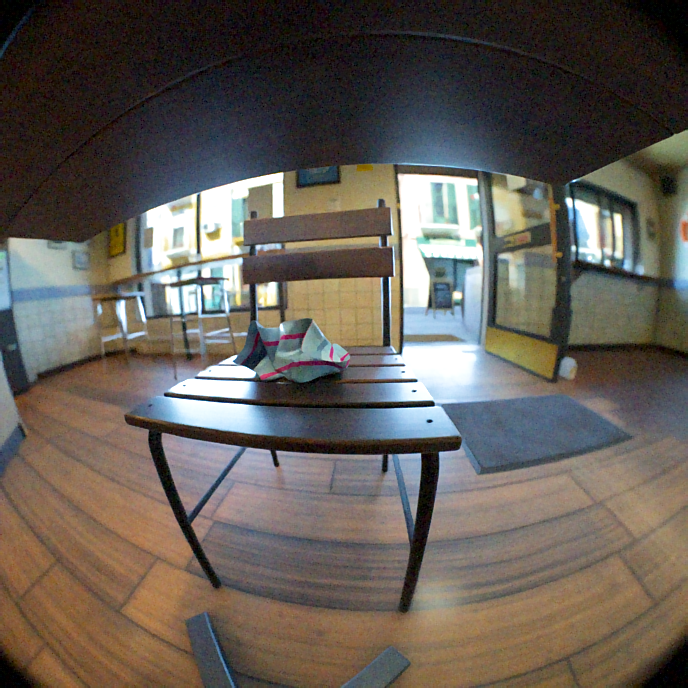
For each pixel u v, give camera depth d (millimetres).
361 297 2068
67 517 338
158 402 262
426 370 1659
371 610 280
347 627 249
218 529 463
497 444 738
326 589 331
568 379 1219
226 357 2234
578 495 415
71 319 1834
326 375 364
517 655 126
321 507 564
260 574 356
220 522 486
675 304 1246
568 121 74
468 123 111
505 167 157
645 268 1479
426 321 4482
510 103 80
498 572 303
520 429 799
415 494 586
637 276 1421
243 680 135
